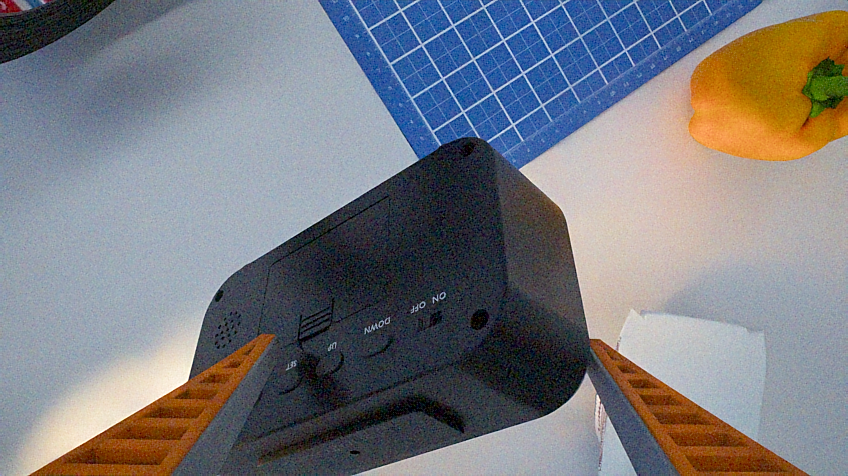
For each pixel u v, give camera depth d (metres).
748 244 0.469
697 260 0.458
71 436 0.359
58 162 0.354
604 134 0.438
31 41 0.329
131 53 0.362
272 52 0.382
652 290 0.450
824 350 0.489
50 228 0.354
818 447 0.489
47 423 0.356
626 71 0.438
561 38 0.425
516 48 0.417
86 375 0.360
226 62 0.375
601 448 0.411
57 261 0.355
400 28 0.398
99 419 0.362
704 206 0.459
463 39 0.408
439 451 0.413
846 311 0.493
